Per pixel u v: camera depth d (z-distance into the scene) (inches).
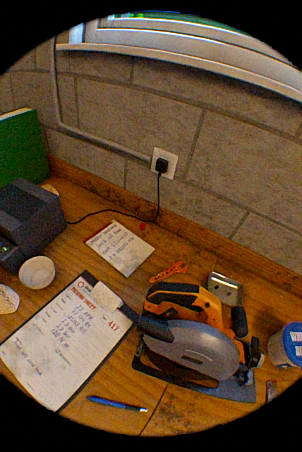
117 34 18.38
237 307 15.58
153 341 13.90
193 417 13.93
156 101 19.14
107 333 18.11
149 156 23.11
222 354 12.50
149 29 17.14
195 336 12.69
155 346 13.81
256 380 16.57
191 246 27.83
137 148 23.95
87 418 12.78
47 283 19.26
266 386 16.10
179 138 20.49
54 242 24.71
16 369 14.17
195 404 14.79
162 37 16.85
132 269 23.40
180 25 15.62
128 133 23.22
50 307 18.85
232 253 25.48
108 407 13.82
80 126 26.24
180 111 18.64
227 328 15.15
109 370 15.98
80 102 23.67
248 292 23.80
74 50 18.19
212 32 14.88
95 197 32.22
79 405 13.49
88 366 15.79
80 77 21.37
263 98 14.41
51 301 19.34
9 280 20.06
